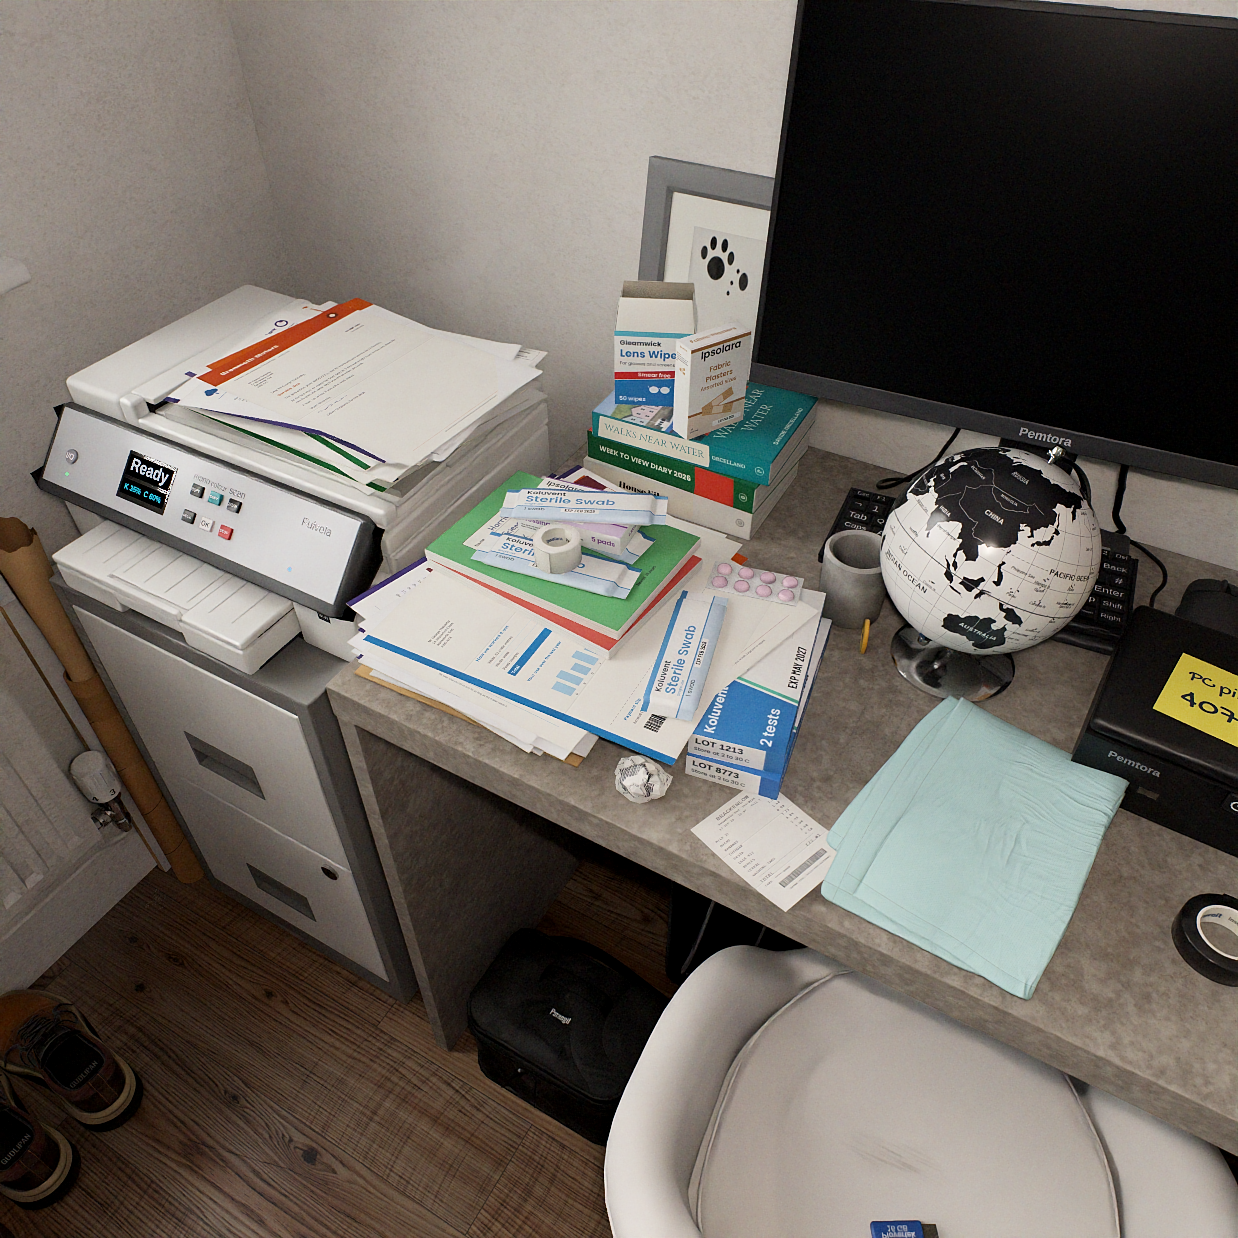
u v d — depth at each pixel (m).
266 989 1.470
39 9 1.040
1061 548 0.731
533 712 0.793
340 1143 1.313
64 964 1.500
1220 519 0.992
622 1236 0.677
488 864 1.287
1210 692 0.759
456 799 1.140
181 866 1.568
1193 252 0.732
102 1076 1.278
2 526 1.146
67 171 1.124
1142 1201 0.811
